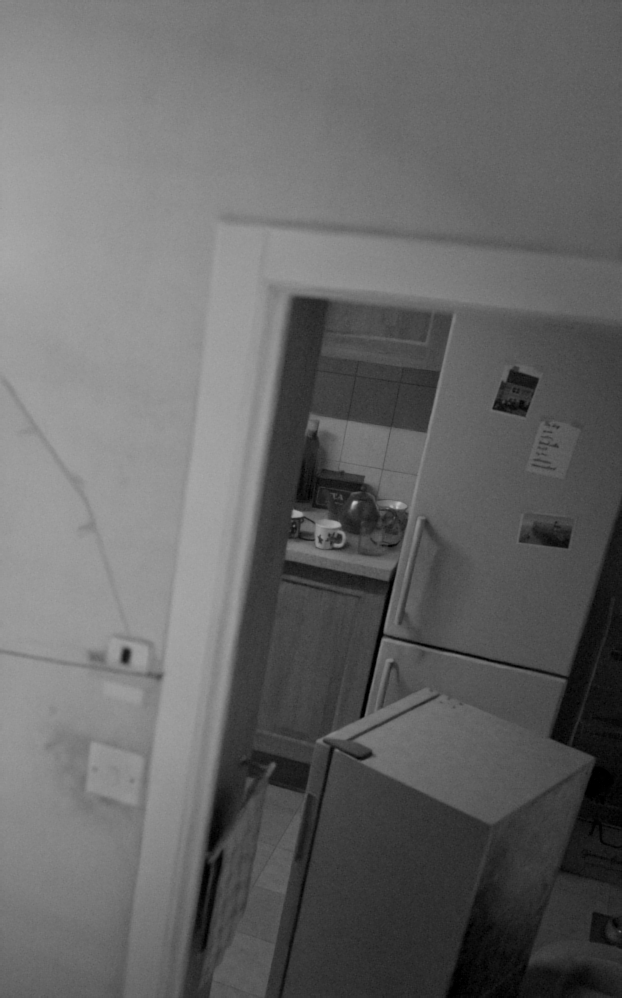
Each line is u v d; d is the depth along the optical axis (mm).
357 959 2904
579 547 3383
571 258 1224
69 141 1426
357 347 3740
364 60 1251
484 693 3679
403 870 2725
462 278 1277
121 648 1653
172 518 1561
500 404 3327
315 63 1273
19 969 2026
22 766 1845
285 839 3979
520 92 1199
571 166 1204
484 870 2597
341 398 4137
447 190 1263
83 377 1539
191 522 1535
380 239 1300
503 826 2568
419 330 3640
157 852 1773
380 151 1278
